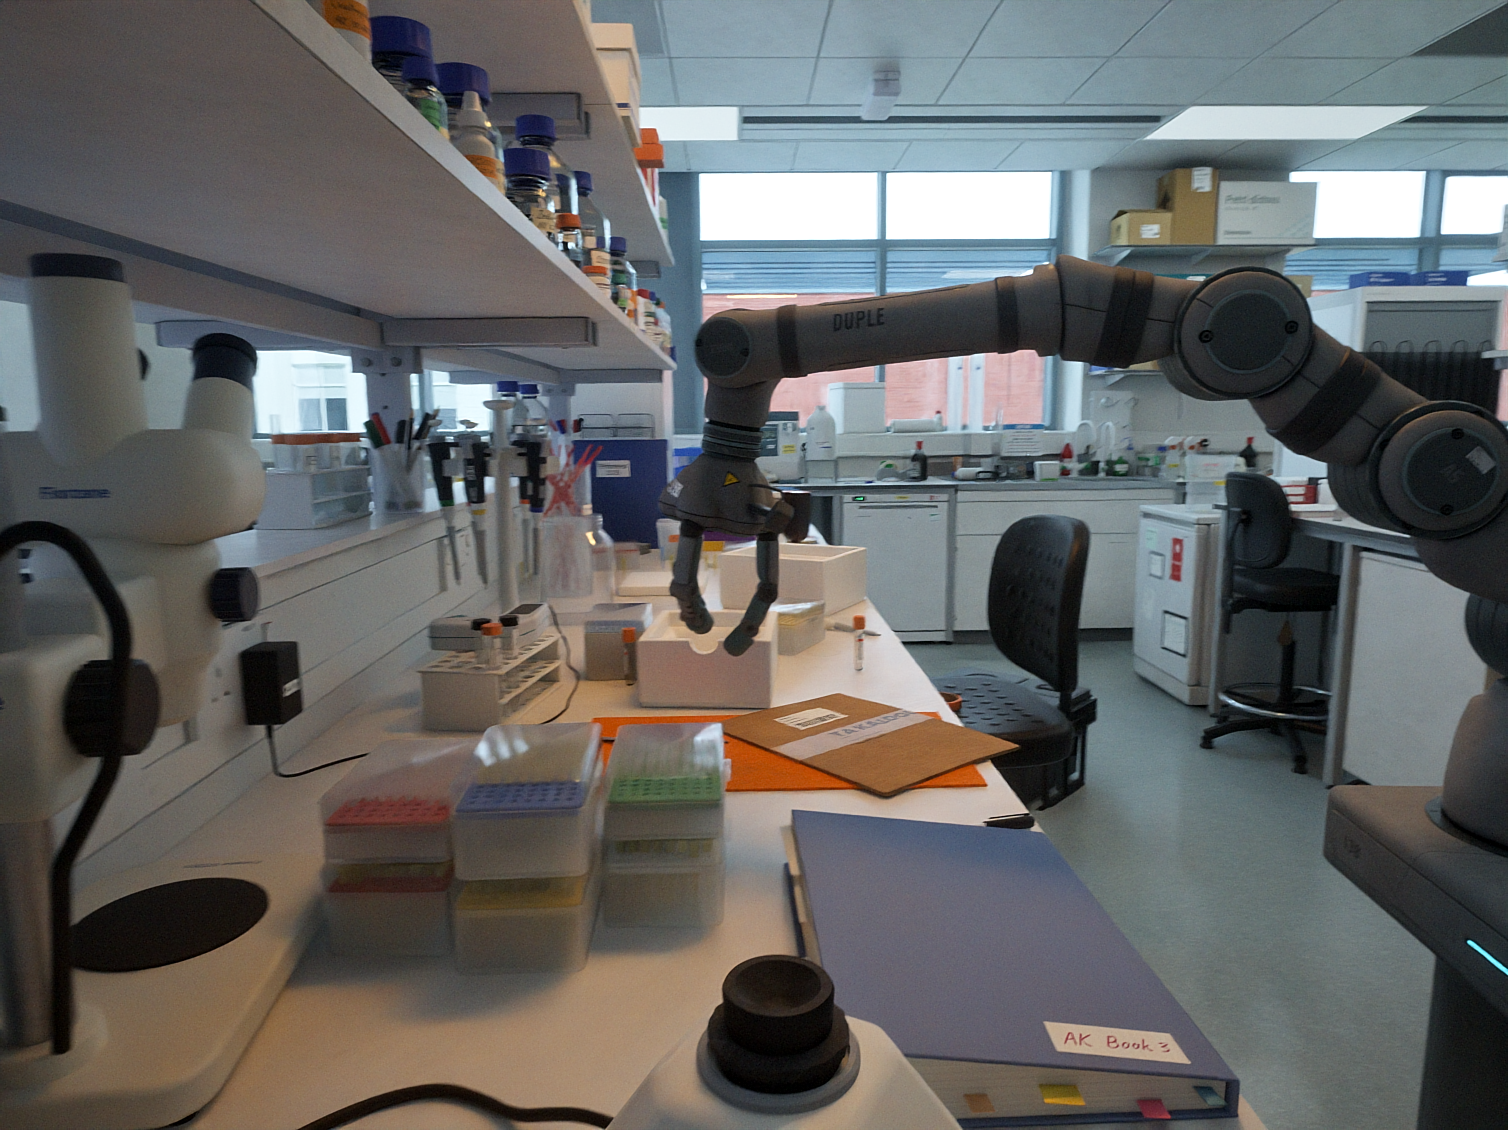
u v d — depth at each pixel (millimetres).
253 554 996
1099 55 3914
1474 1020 818
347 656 1206
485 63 1278
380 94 483
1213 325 757
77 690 473
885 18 3531
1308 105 4556
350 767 1017
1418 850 791
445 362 1778
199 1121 501
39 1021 489
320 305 1338
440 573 1742
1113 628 5456
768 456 5448
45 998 490
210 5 357
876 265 6211
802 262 6543
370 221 745
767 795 930
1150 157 5469
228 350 655
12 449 550
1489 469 731
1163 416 5959
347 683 1206
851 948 576
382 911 716
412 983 623
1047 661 1986
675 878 744
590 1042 563
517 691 1167
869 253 6451
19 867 477
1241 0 3399
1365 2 3420
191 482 560
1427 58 3969
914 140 5092
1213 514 4146
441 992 613
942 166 5627
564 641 1589
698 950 659
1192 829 2969
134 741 488
